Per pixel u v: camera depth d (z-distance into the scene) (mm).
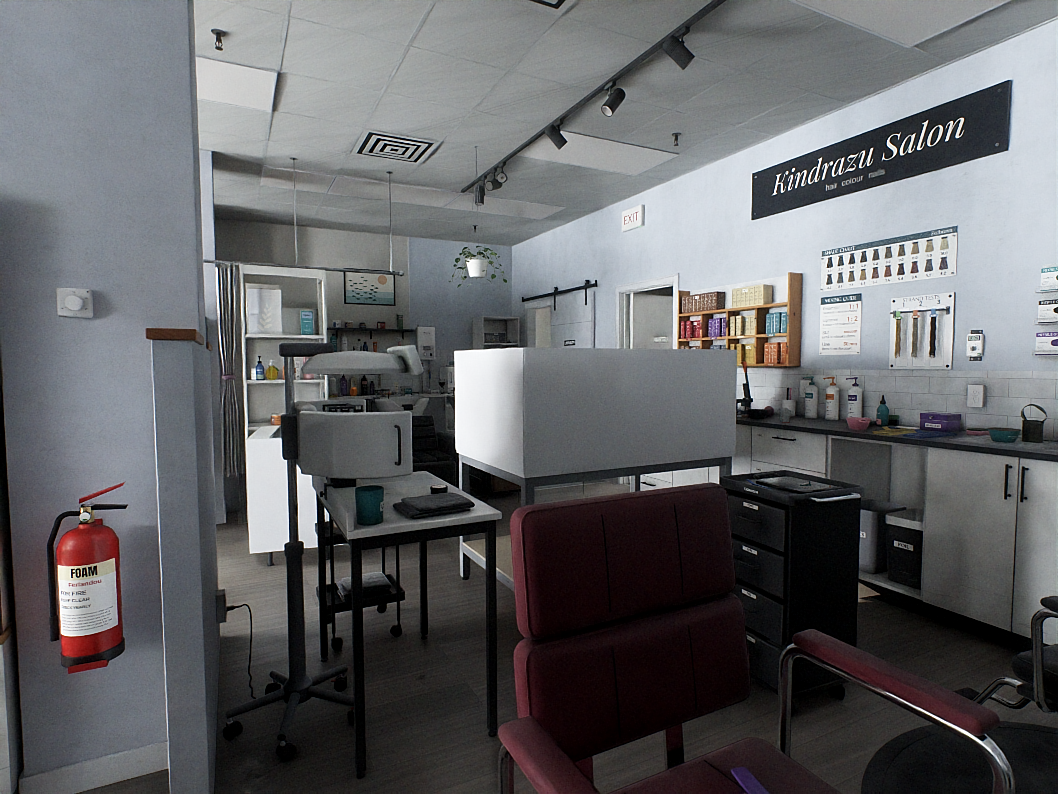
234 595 3332
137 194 1800
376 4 2769
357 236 7548
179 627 1516
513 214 6655
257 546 3699
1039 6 2804
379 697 2309
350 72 3415
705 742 2029
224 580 3563
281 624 2959
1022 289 3066
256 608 3154
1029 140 3021
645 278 5831
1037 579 2537
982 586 2725
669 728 1090
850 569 2232
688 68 3382
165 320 1849
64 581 1643
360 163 4972
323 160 4892
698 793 917
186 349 1491
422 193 5820
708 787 931
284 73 3422
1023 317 3066
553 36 3046
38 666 1749
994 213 3168
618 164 4988
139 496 1842
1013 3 2779
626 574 976
